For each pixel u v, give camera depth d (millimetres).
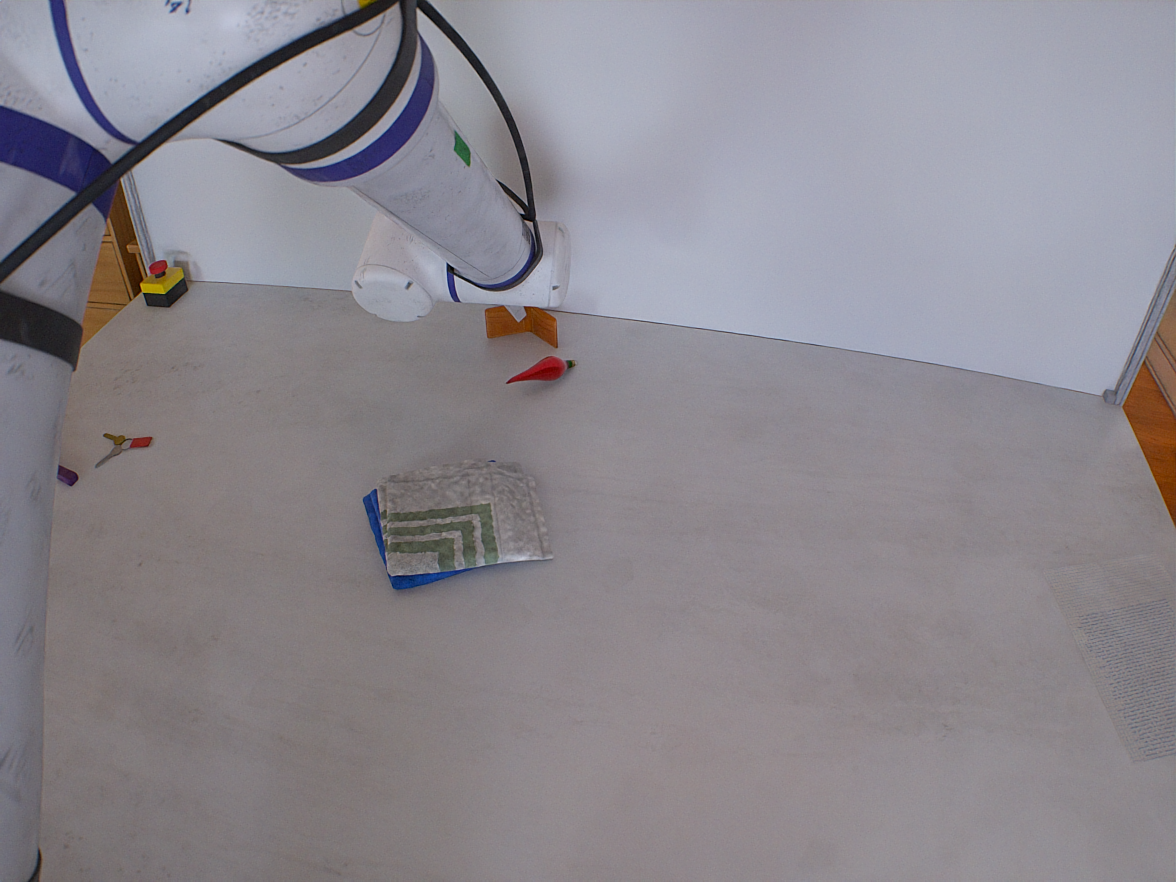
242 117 286
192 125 285
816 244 1062
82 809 569
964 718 672
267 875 548
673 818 612
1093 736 635
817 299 1120
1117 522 868
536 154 1066
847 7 823
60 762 603
